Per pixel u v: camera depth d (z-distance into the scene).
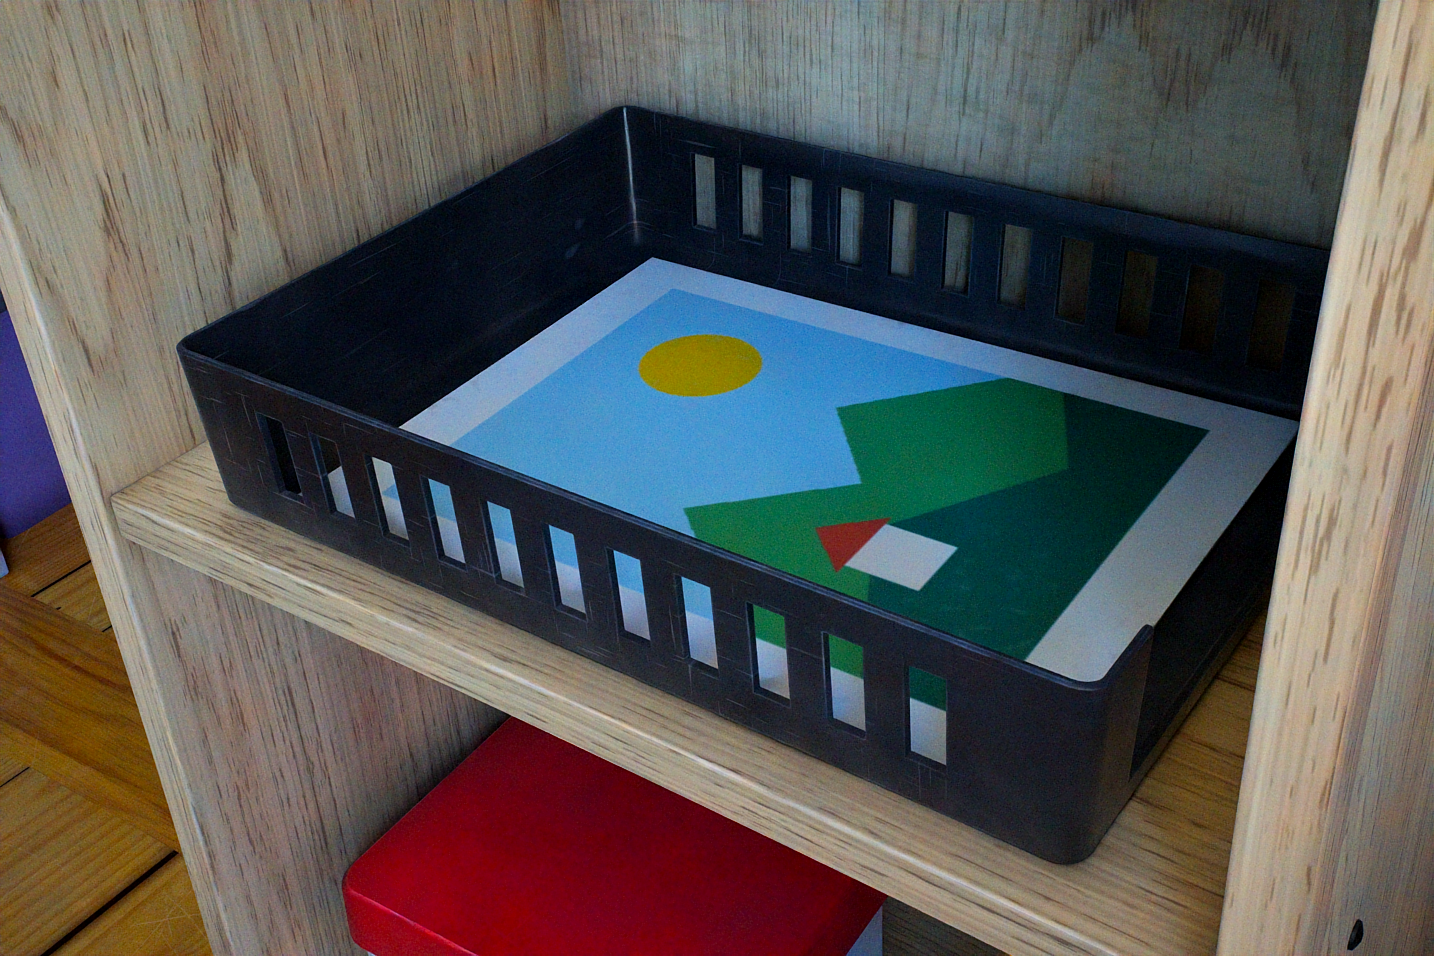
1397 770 0.408
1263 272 0.581
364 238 0.670
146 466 0.615
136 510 0.598
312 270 0.599
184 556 0.593
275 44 0.608
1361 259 0.285
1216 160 0.585
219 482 0.608
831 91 0.664
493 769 0.787
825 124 0.673
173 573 0.640
